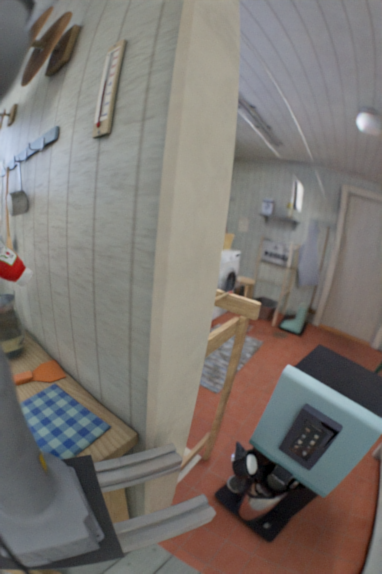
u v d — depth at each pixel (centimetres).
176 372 36.5
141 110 22.7
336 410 56.5
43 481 17.5
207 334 40.8
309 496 71.7
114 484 31.8
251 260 352.2
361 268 259.7
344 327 298.5
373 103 64.1
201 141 22.5
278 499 69.7
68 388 53.3
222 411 100.1
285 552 65.7
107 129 26.0
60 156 36.1
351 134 120.6
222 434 137.7
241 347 86.2
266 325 296.5
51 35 18.8
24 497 15.0
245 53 67.0
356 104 76.0
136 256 30.8
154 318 29.9
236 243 358.9
